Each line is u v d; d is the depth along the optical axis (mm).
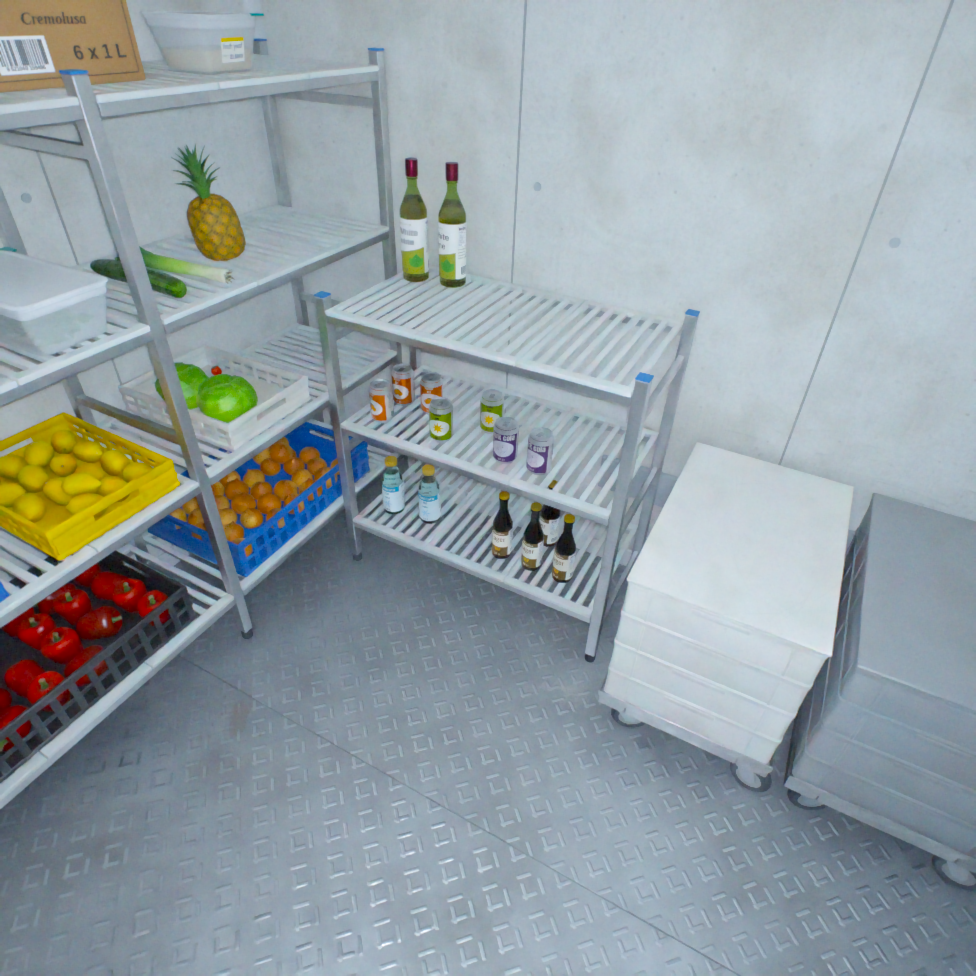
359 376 1993
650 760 1648
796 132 1348
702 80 1378
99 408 1604
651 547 1435
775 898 1403
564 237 1706
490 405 1760
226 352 1909
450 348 1511
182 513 1960
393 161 1826
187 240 1764
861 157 1319
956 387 1457
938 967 1311
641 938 1336
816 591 1343
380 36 1655
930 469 1578
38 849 1436
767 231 1471
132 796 1535
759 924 1363
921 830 1343
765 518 1528
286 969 1275
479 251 1847
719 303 1607
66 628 1550
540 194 1675
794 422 1675
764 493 1606
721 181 1462
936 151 1258
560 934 1337
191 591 1797
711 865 1453
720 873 1440
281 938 1316
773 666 1298
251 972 1269
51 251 1517
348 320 1616
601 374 1408
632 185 1557
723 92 1371
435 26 1578
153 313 1305
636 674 1509
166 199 1731
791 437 1701
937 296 1383
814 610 1301
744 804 1565
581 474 1685
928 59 1195
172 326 1353
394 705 1752
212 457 2103
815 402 1624
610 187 1583
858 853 1483
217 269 1484
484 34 1535
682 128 1443
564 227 1692
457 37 1567
